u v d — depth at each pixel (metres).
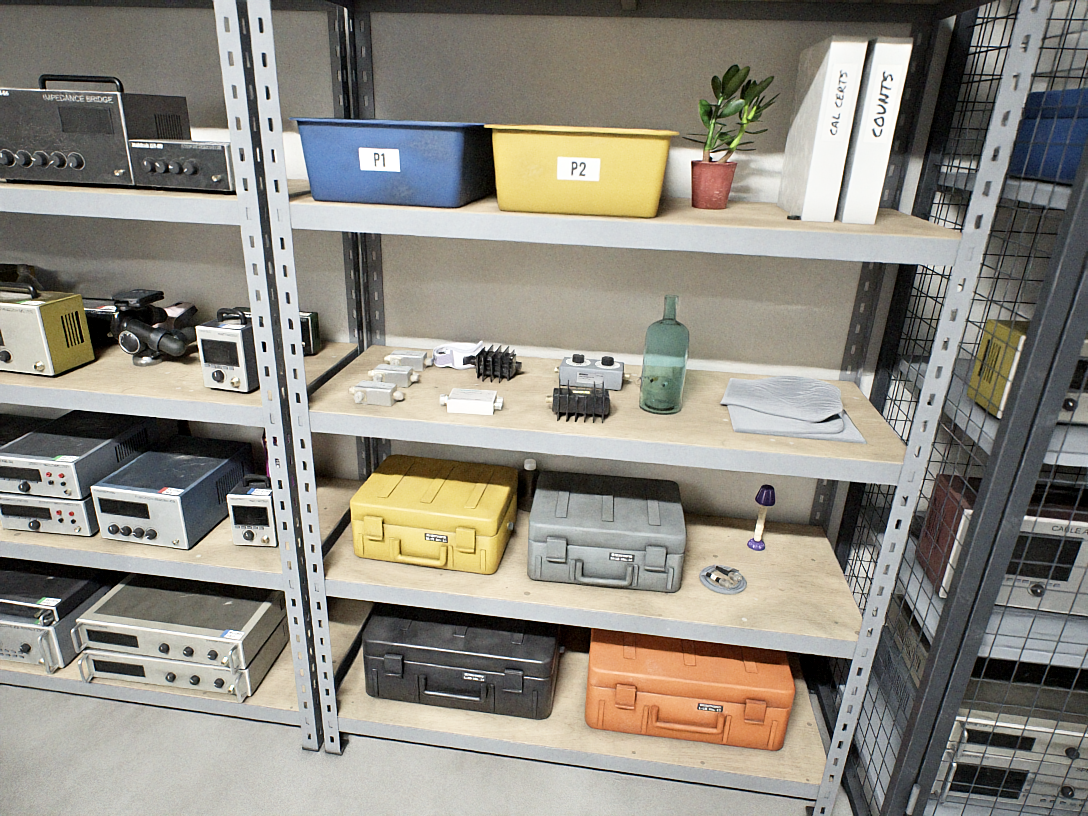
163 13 1.599
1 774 1.663
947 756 1.478
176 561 1.599
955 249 1.130
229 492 1.767
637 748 1.650
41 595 1.808
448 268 1.725
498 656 1.657
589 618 1.494
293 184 1.559
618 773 1.725
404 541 1.583
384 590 1.543
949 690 1.266
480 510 1.557
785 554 1.707
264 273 1.306
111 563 1.623
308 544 1.522
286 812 1.599
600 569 1.537
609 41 1.495
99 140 1.311
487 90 1.564
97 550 1.623
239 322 1.466
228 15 1.149
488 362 1.598
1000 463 1.103
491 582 1.563
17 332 1.481
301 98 1.625
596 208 1.212
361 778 1.687
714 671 1.634
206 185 1.307
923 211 1.505
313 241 1.748
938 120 1.439
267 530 1.628
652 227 1.182
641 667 1.638
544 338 1.757
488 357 1.594
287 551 1.537
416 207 1.249
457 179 1.226
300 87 1.617
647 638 1.731
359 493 1.608
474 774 1.709
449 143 1.197
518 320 1.750
